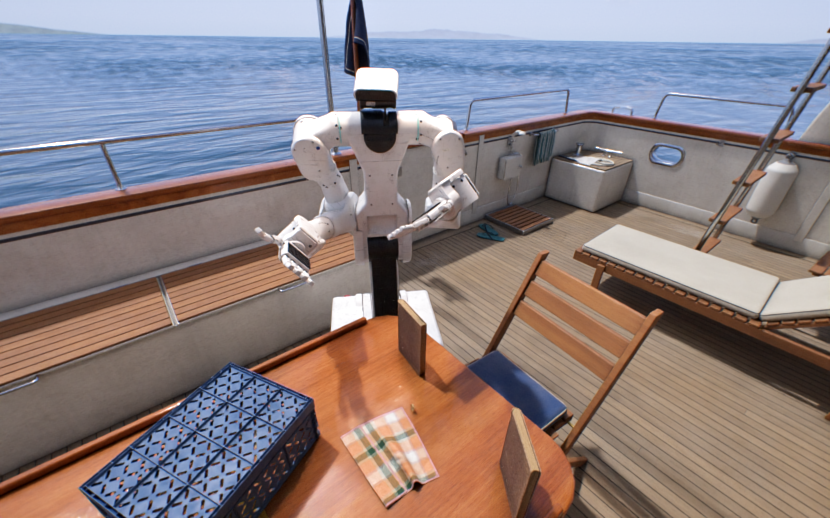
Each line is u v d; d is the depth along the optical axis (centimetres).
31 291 174.7
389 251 139.6
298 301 205.9
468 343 219.5
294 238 96.0
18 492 75.8
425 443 86.0
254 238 232.1
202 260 212.9
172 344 171.4
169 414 77.3
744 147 322.7
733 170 333.7
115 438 84.9
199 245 213.3
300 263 89.3
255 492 69.4
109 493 69.3
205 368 187.5
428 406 94.7
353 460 82.3
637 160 393.3
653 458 160.2
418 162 289.1
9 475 150.9
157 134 185.1
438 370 105.0
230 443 72.0
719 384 195.3
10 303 171.8
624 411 180.4
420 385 100.4
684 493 147.9
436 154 118.3
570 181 395.5
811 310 174.4
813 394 190.4
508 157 347.5
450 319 238.1
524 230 340.4
